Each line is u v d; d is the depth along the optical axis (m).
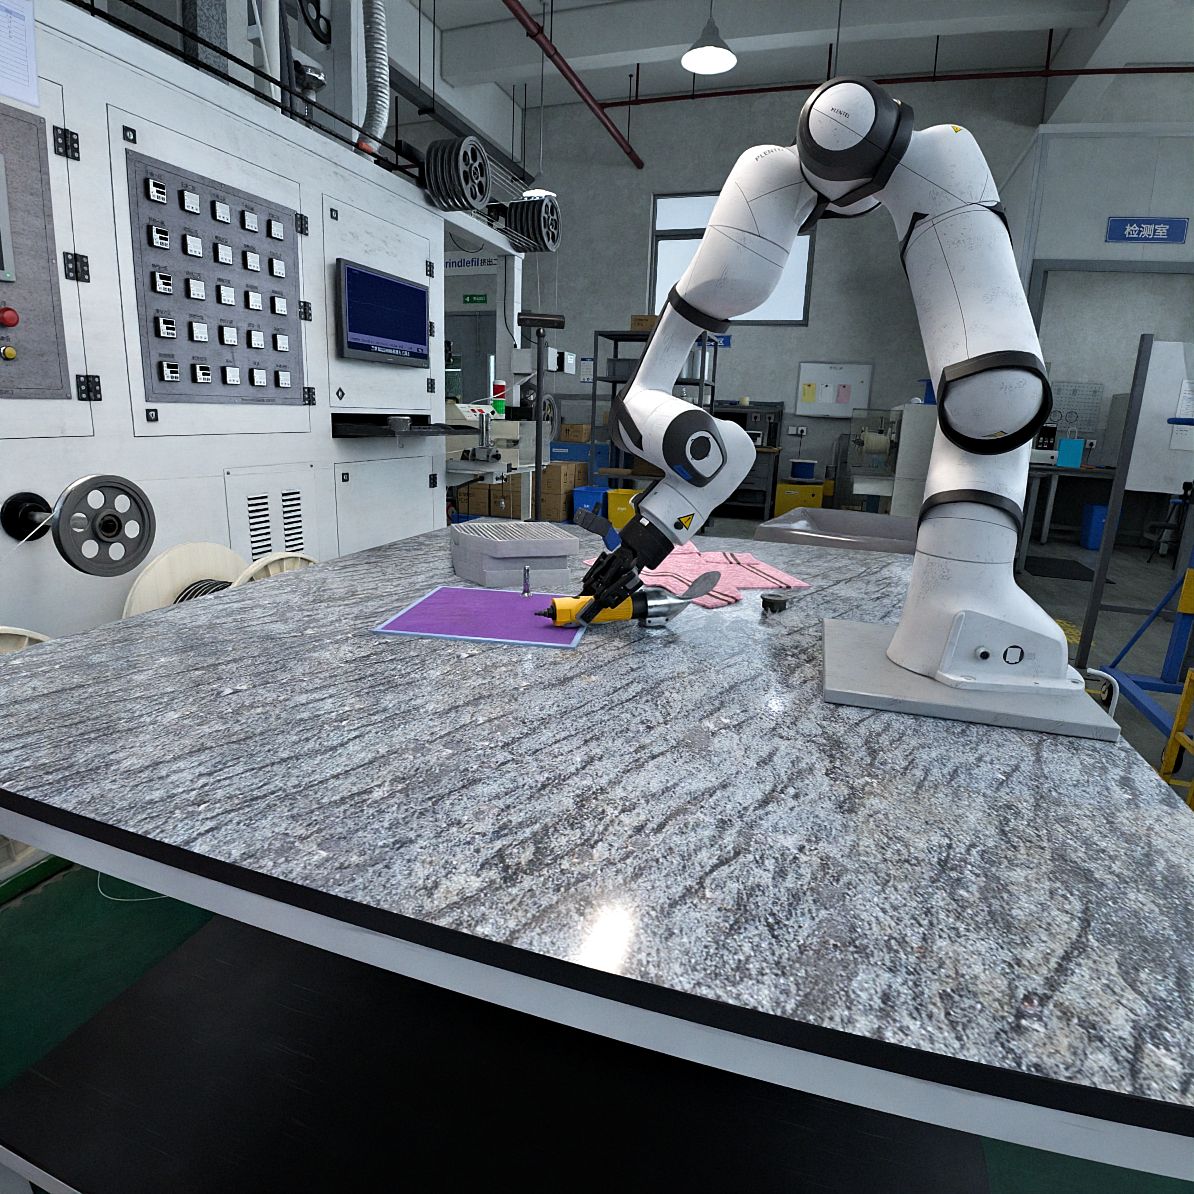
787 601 1.194
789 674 0.846
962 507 0.763
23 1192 0.811
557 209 3.264
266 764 0.583
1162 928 0.415
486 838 0.495
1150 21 4.486
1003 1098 0.335
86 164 1.386
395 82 5.378
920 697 0.740
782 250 0.818
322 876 0.445
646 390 0.960
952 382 0.689
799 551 1.669
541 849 0.485
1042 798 0.572
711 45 3.539
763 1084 0.860
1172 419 2.488
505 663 0.847
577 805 0.543
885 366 7.419
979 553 0.766
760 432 7.641
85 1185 0.688
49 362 1.376
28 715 0.646
